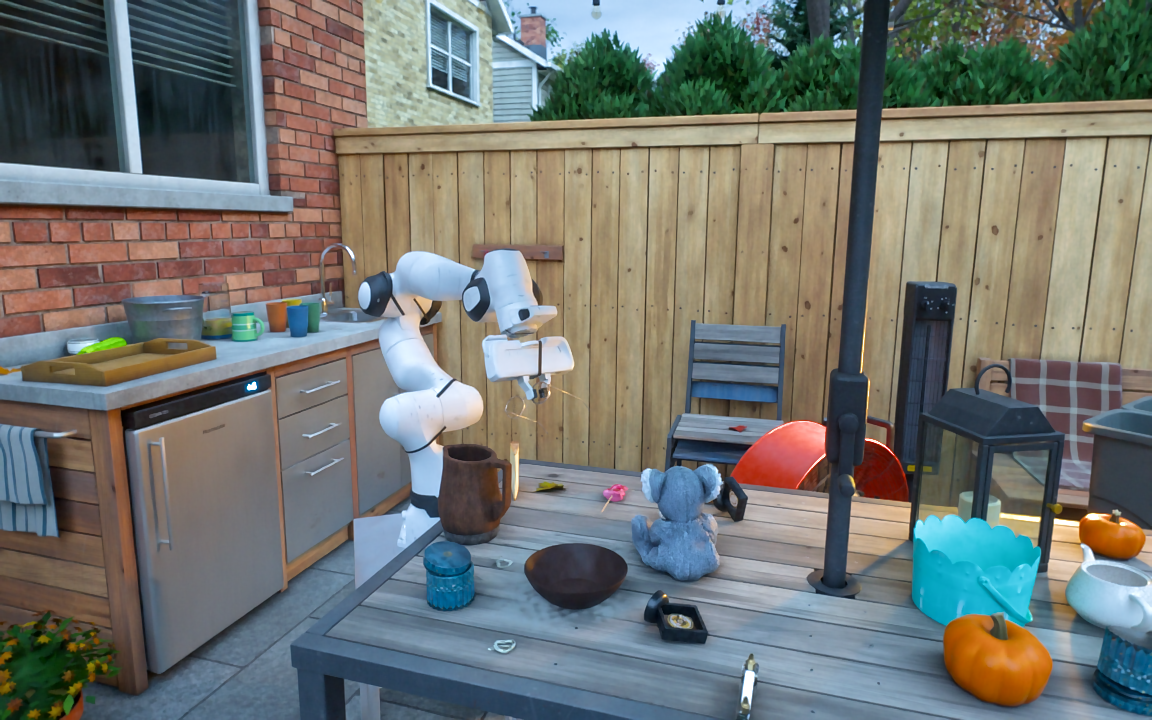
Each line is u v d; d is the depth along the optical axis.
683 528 1.254
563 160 3.336
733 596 1.195
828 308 3.086
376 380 3.109
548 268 3.443
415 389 1.726
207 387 2.219
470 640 1.061
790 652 1.039
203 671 2.136
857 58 3.890
